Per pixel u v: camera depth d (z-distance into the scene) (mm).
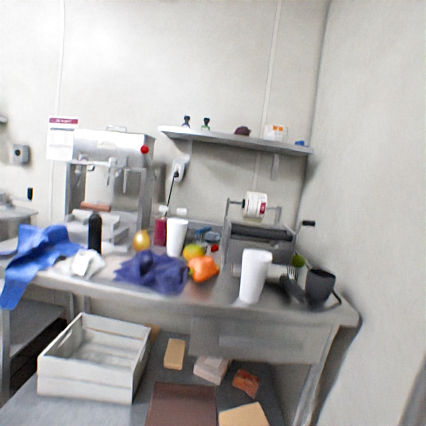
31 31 1106
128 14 1093
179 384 945
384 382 488
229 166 1231
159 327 1308
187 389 929
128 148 950
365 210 672
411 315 449
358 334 599
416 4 556
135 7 1087
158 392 897
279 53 1129
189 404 866
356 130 762
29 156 1217
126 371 799
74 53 1124
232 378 1037
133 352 1102
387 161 590
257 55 1132
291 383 944
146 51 1127
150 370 1015
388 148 589
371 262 607
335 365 672
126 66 1140
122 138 943
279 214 1030
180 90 1165
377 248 591
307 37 1112
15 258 596
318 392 731
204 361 1062
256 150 1217
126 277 613
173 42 1120
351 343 620
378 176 625
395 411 458
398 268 504
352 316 577
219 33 1112
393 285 510
